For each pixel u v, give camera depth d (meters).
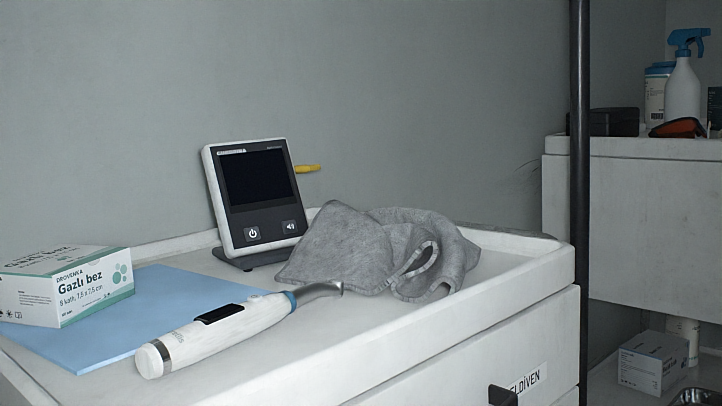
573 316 0.614
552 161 1.322
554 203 1.335
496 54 1.252
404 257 0.609
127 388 0.395
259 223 0.666
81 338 0.475
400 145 1.078
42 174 0.680
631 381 1.523
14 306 0.510
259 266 0.650
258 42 0.860
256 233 0.658
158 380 0.405
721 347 2.067
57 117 0.685
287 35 0.893
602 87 1.589
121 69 0.731
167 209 0.788
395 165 1.074
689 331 1.590
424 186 1.132
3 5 0.637
